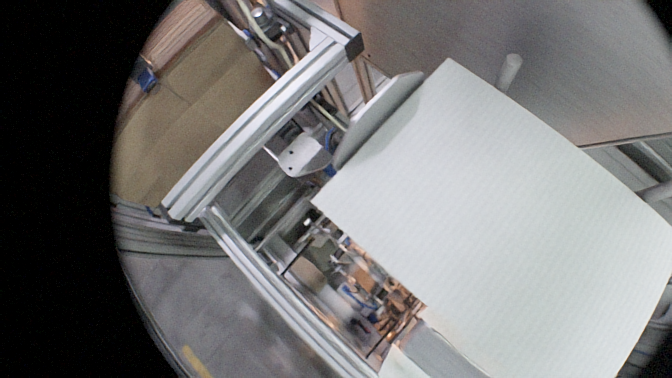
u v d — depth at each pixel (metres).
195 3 0.594
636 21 0.207
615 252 0.234
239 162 0.377
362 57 0.686
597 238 0.238
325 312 0.966
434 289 0.229
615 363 0.206
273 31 0.475
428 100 0.278
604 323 0.217
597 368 0.206
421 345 0.666
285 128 1.090
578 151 0.261
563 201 0.248
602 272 0.229
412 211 0.247
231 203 1.294
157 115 0.566
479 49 0.388
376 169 0.259
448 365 0.651
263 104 0.375
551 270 0.231
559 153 0.261
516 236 0.240
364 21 0.535
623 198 0.247
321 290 1.044
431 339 0.670
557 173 0.255
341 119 0.710
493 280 0.230
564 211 0.245
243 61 0.682
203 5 0.589
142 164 0.602
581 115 0.349
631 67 0.247
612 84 0.280
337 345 0.367
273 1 0.435
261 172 1.336
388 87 0.239
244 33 0.658
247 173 1.335
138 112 0.514
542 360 0.211
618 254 0.233
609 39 0.243
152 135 0.584
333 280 1.394
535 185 0.252
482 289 0.228
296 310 0.368
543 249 0.236
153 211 0.720
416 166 0.259
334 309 1.024
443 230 0.242
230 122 0.780
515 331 0.218
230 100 0.730
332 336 0.373
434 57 0.479
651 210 0.243
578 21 0.253
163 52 0.552
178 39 0.558
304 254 1.431
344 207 0.249
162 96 0.549
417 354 0.660
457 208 0.247
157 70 0.535
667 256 0.230
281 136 1.201
